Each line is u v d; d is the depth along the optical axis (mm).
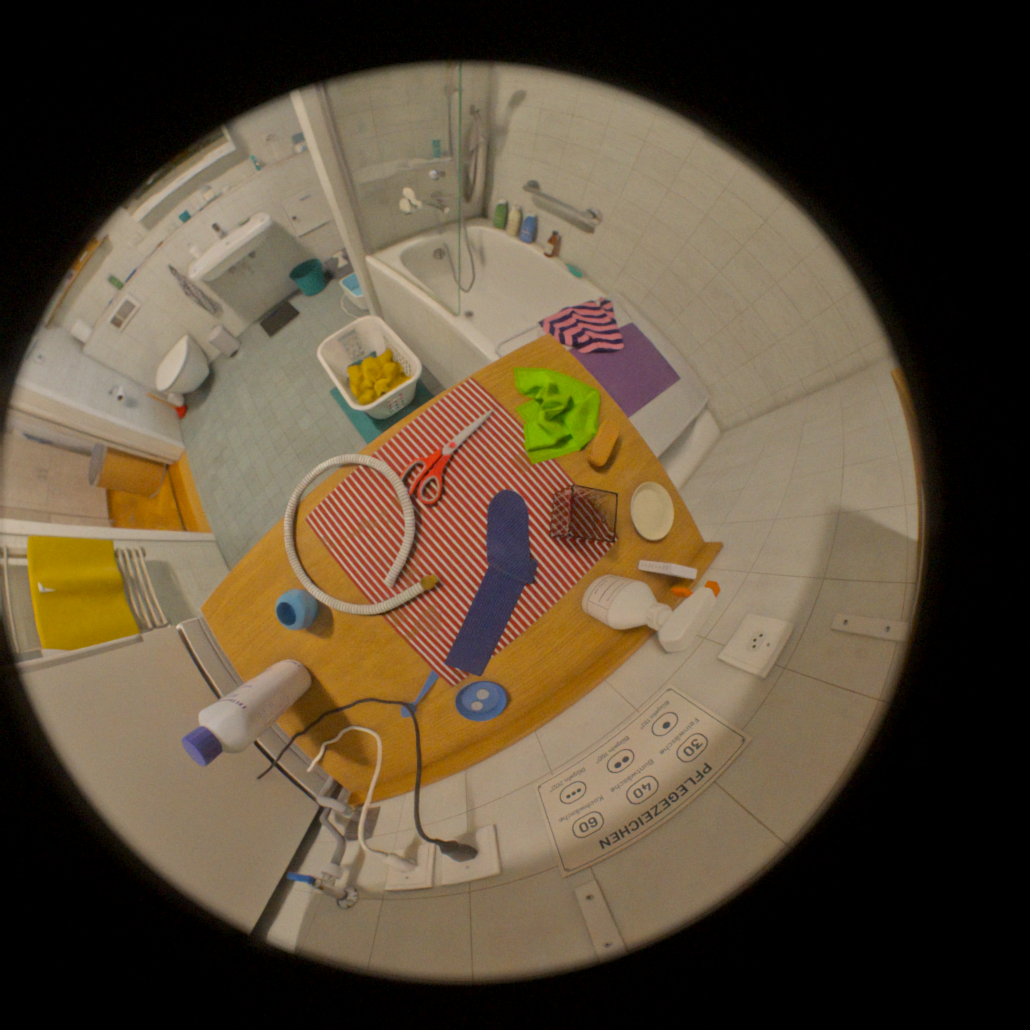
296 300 1436
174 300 707
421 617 423
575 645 422
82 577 288
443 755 406
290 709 408
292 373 1389
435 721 412
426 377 1384
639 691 295
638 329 747
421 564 428
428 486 436
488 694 410
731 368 572
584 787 205
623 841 104
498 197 682
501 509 430
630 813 133
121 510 1324
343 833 266
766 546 276
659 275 549
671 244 400
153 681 234
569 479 438
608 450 409
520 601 425
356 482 435
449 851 161
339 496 434
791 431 352
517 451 440
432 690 416
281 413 1371
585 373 453
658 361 739
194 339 1106
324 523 431
